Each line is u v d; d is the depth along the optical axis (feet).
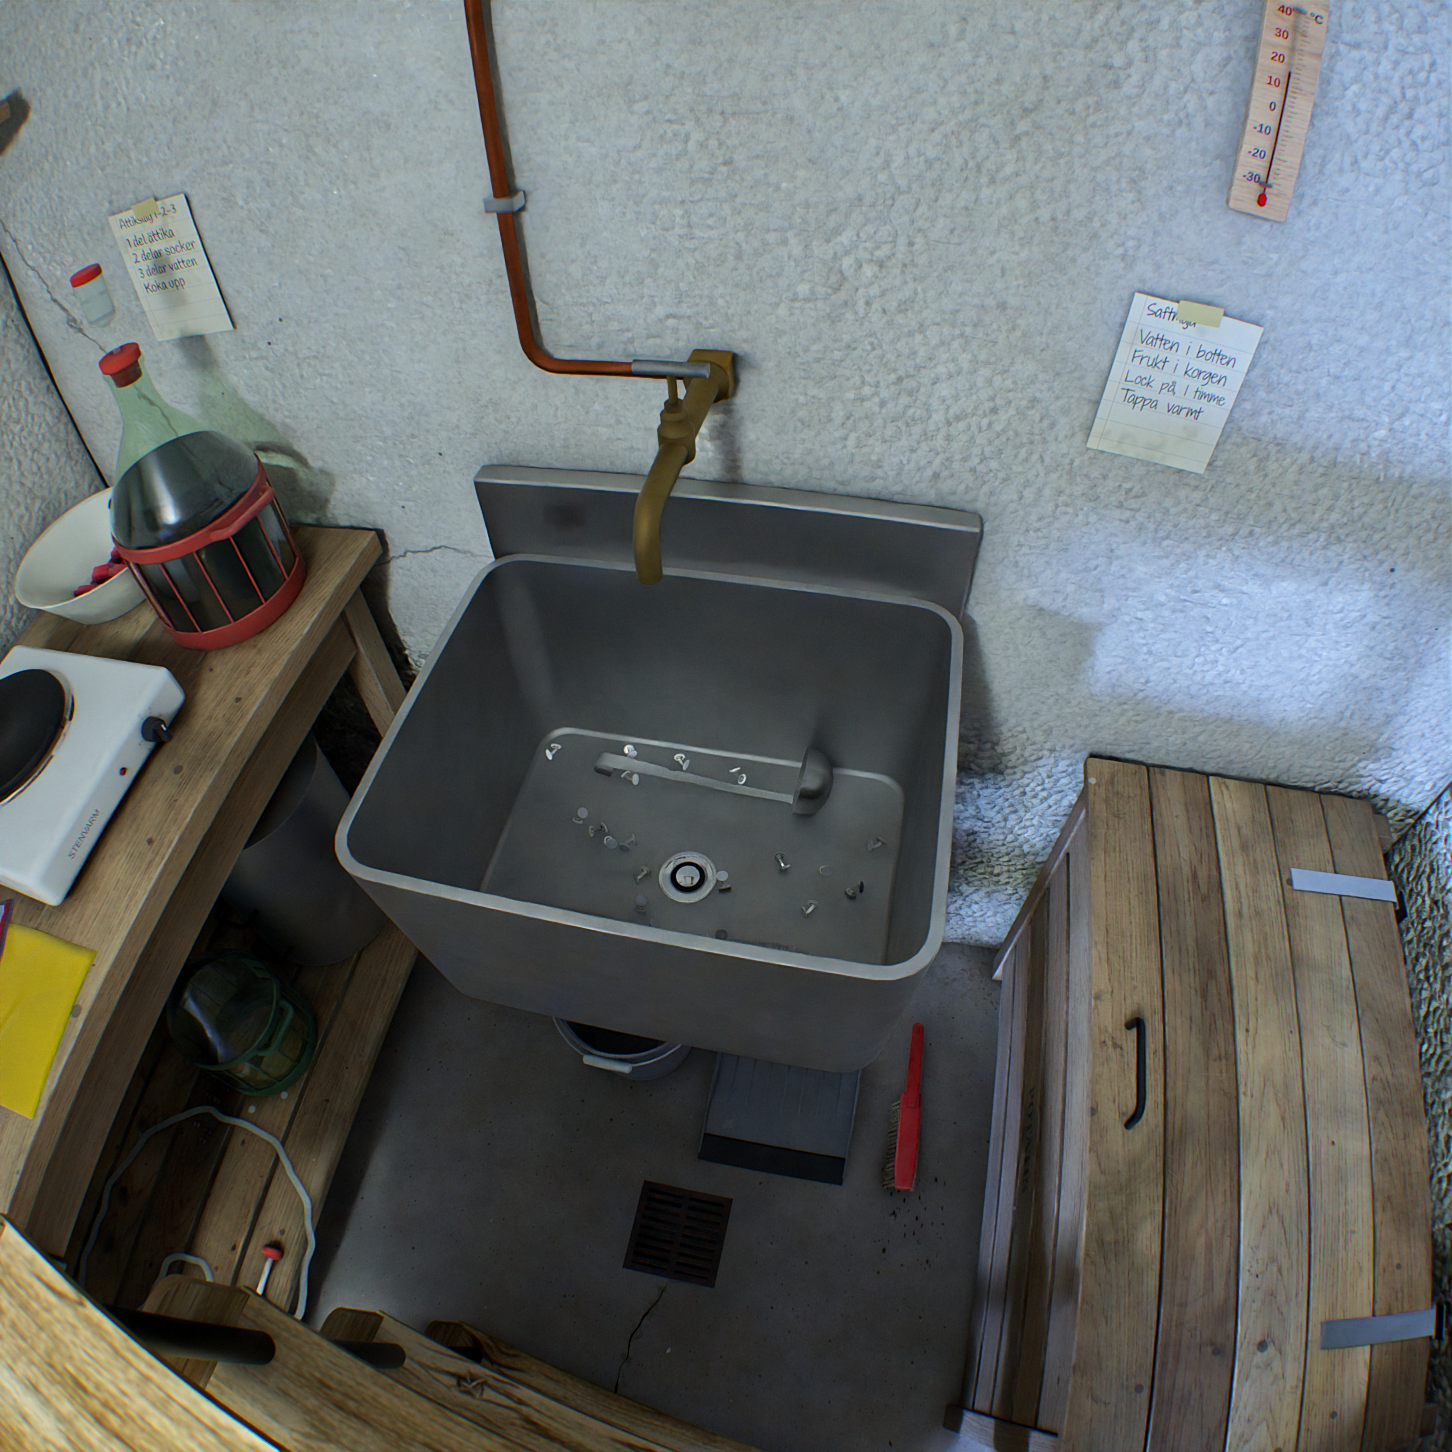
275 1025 3.667
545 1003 2.937
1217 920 3.033
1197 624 2.928
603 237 2.276
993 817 4.100
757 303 2.368
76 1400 0.984
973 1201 4.243
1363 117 1.492
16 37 1.619
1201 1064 2.695
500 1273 4.034
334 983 4.276
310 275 2.481
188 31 1.758
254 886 3.636
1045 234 2.026
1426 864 3.320
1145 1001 2.854
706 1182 4.357
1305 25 1.316
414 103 1.989
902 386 2.487
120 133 2.036
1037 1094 3.516
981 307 2.236
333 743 4.836
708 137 1.995
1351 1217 2.294
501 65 1.883
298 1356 1.919
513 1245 4.131
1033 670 3.304
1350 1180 2.375
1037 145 1.841
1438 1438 1.904
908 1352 3.768
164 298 2.572
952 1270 4.021
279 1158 3.728
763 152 2.008
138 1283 3.202
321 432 3.029
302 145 2.105
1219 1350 2.095
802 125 1.930
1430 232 1.648
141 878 2.319
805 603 3.054
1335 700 3.046
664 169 2.087
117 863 2.350
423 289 2.485
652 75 1.879
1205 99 1.617
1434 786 3.256
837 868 3.417
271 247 2.405
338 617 3.363
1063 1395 2.108
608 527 3.005
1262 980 2.869
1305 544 2.553
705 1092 4.670
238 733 2.668
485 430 2.904
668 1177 4.375
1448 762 3.128
